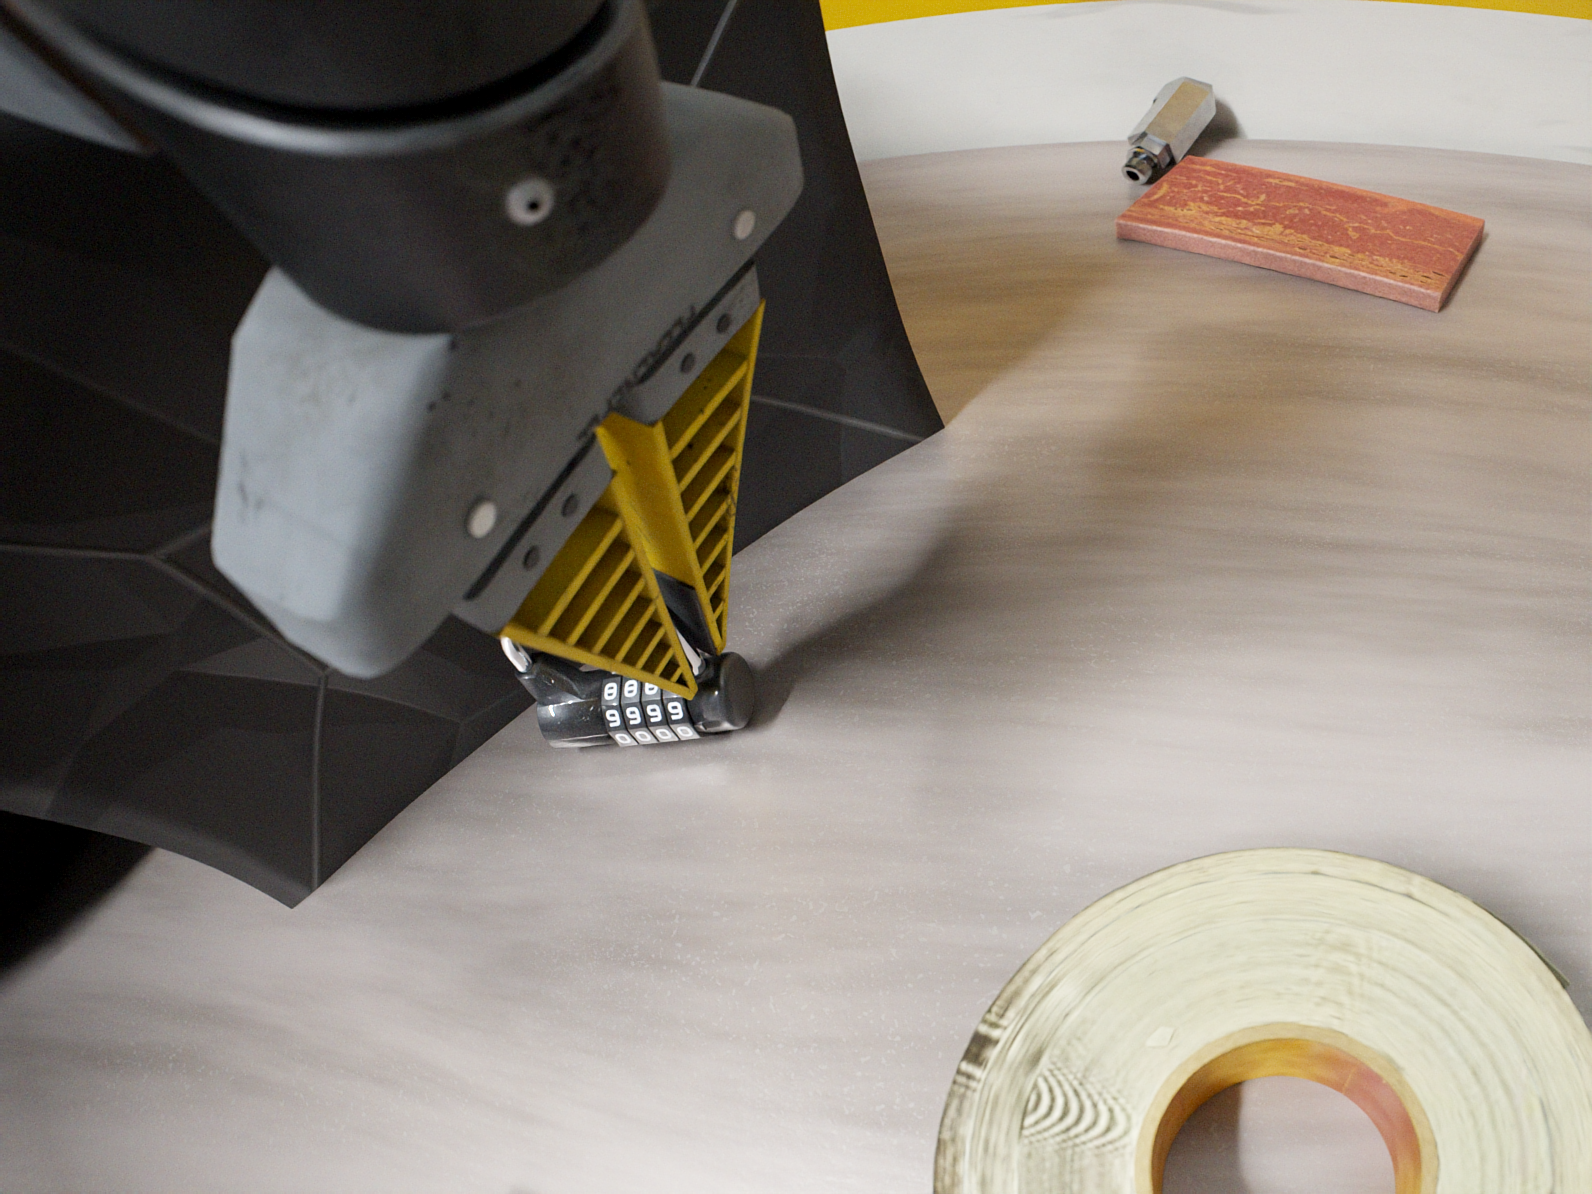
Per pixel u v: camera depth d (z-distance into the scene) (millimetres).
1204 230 411
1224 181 435
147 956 265
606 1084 243
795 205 263
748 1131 237
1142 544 328
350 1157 230
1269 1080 241
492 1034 250
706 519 229
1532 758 282
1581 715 289
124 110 88
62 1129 237
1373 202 421
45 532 173
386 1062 245
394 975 260
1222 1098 239
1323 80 455
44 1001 259
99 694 196
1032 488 344
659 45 200
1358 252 398
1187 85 442
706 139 140
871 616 319
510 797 291
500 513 138
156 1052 248
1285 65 449
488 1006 254
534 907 271
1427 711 291
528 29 88
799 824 281
